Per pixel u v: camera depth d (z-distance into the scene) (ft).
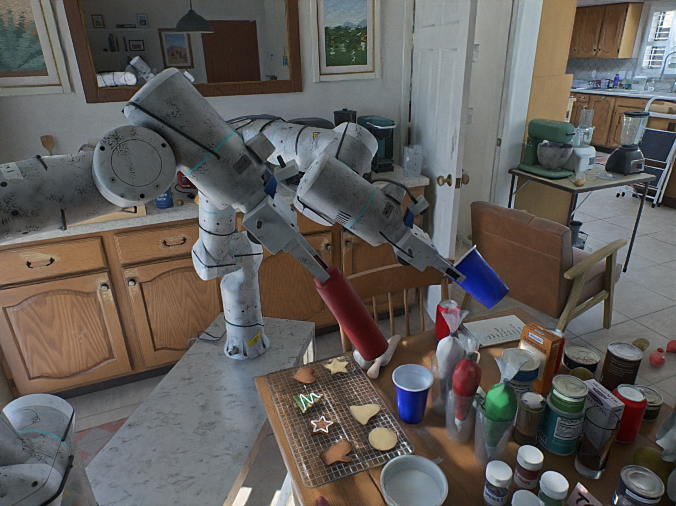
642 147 15.785
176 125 2.012
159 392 4.640
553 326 9.130
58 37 6.794
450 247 8.141
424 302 9.751
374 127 8.330
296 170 2.250
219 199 2.194
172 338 7.454
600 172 9.799
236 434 4.112
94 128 7.486
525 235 7.597
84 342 6.917
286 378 3.997
